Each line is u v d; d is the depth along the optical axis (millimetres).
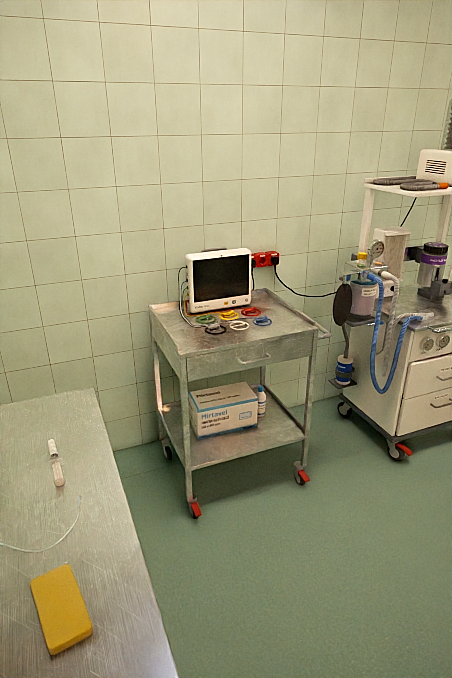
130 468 2460
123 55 1847
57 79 1795
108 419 2491
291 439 2199
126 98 1912
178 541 2039
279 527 2107
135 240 2161
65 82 1809
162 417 2329
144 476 2406
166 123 2009
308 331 1973
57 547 937
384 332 2348
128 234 2137
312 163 2348
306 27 2072
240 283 2142
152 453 2569
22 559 912
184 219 2210
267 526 2112
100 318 2248
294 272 2570
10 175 1864
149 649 758
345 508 2207
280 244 2465
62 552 926
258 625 1703
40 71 1764
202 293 2088
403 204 2669
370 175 2507
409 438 2681
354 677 1545
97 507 1032
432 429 2511
